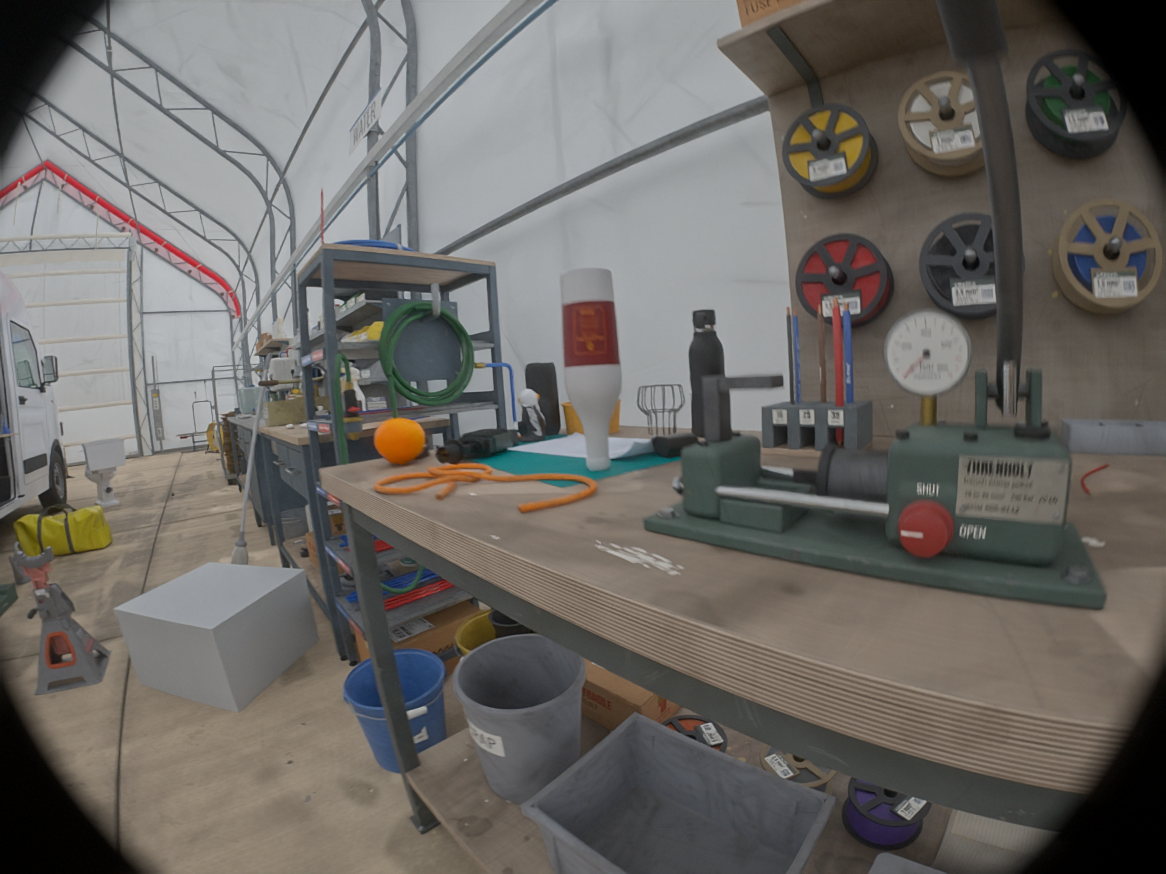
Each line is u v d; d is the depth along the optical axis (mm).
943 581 222
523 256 1996
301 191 4886
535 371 1056
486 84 2069
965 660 160
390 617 1352
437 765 871
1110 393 474
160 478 5811
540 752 745
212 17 3054
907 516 241
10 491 2575
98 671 1241
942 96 501
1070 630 155
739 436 408
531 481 604
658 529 372
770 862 580
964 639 175
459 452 749
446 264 1441
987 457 216
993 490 215
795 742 230
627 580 290
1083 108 380
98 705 1079
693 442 705
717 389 377
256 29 3177
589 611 294
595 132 1618
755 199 1225
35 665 1173
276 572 1657
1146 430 390
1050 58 393
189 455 8623
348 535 810
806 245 803
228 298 10312
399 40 2719
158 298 9087
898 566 242
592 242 1699
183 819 750
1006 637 167
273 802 881
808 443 665
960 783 161
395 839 827
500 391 1605
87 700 1085
